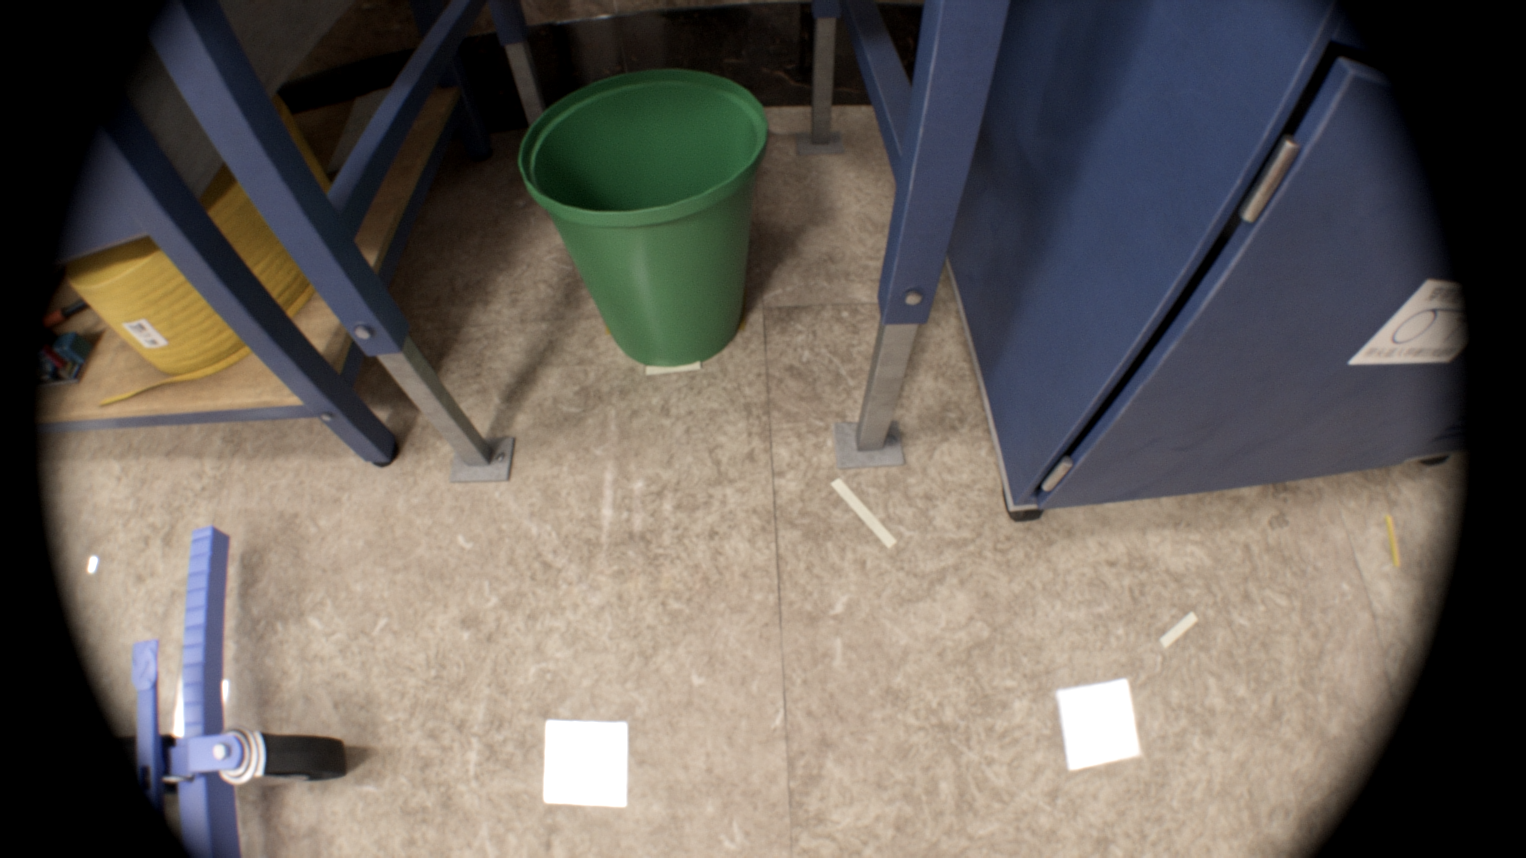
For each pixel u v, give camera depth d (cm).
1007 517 71.2
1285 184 23.8
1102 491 54.3
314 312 69.7
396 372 58.1
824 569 69.0
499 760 58.6
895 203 46.1
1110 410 43.5
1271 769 52.7
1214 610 63.3
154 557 69.6
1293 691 56.9
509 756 58.8
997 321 62.0
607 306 73.6
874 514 72.1
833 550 70.1
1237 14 22.8
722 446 77.2
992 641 63.9
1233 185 26.1
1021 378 56.8
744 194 63.4
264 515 73.3
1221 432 45.5
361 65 96.9
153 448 79.4
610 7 95.0
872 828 54.6
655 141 75.9
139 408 63.4
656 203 83.2
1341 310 31.7
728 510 73.0
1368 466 55.9
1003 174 56.7
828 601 67.1
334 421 66.8
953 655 63.4
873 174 102.8
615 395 81.5
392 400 82.3
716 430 78.4
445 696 62.0
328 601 67.4
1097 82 37.6
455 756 58.6
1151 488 54.7
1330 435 47.7
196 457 78.3
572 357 84.9
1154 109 31.8
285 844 51.7
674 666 63.9
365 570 69.5
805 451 76.6
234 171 35.2
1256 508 69.5
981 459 75.2
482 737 59.8
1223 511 69.7
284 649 63.9
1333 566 64.2
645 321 73.4
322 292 46.9
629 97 70.6
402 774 57.2
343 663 63.4
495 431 79.3
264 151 34.5
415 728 60.0
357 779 56.6
